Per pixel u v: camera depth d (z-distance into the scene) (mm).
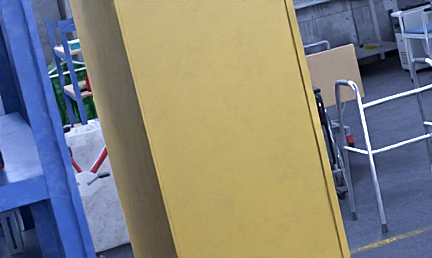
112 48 3024
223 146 2894
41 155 1486
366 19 13041
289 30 2908
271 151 2925
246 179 2916
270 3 2890
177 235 2886
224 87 2881
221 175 2899
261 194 2929
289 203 2949
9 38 1463
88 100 9852
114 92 3210
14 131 1956
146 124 2842
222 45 2870
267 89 2908
